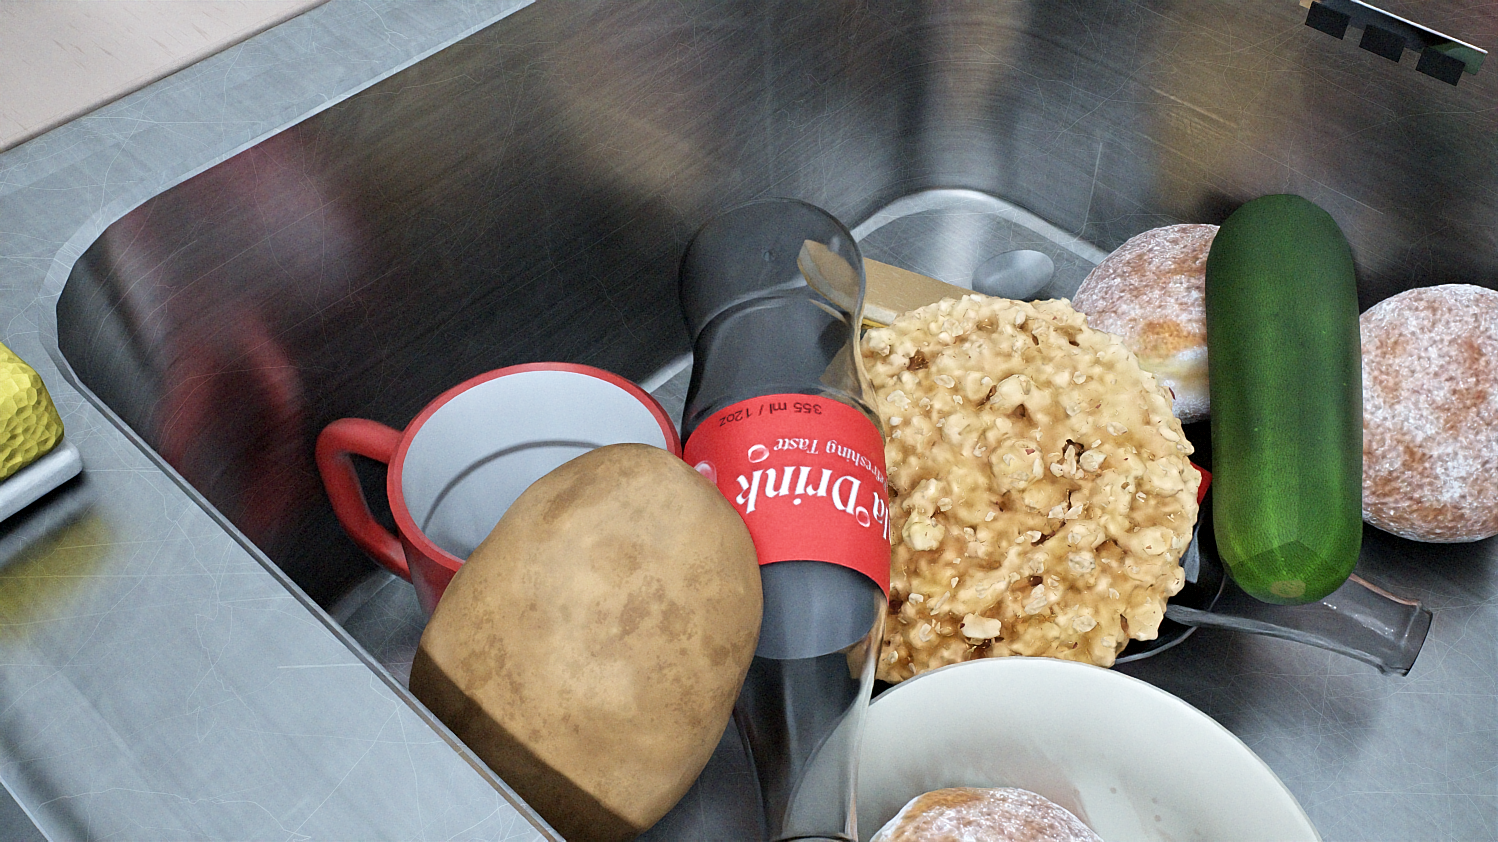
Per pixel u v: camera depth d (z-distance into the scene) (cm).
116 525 29.8
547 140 46.9
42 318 34.1
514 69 44.5
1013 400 44.8
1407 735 46.2
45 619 28.2
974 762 42.0
